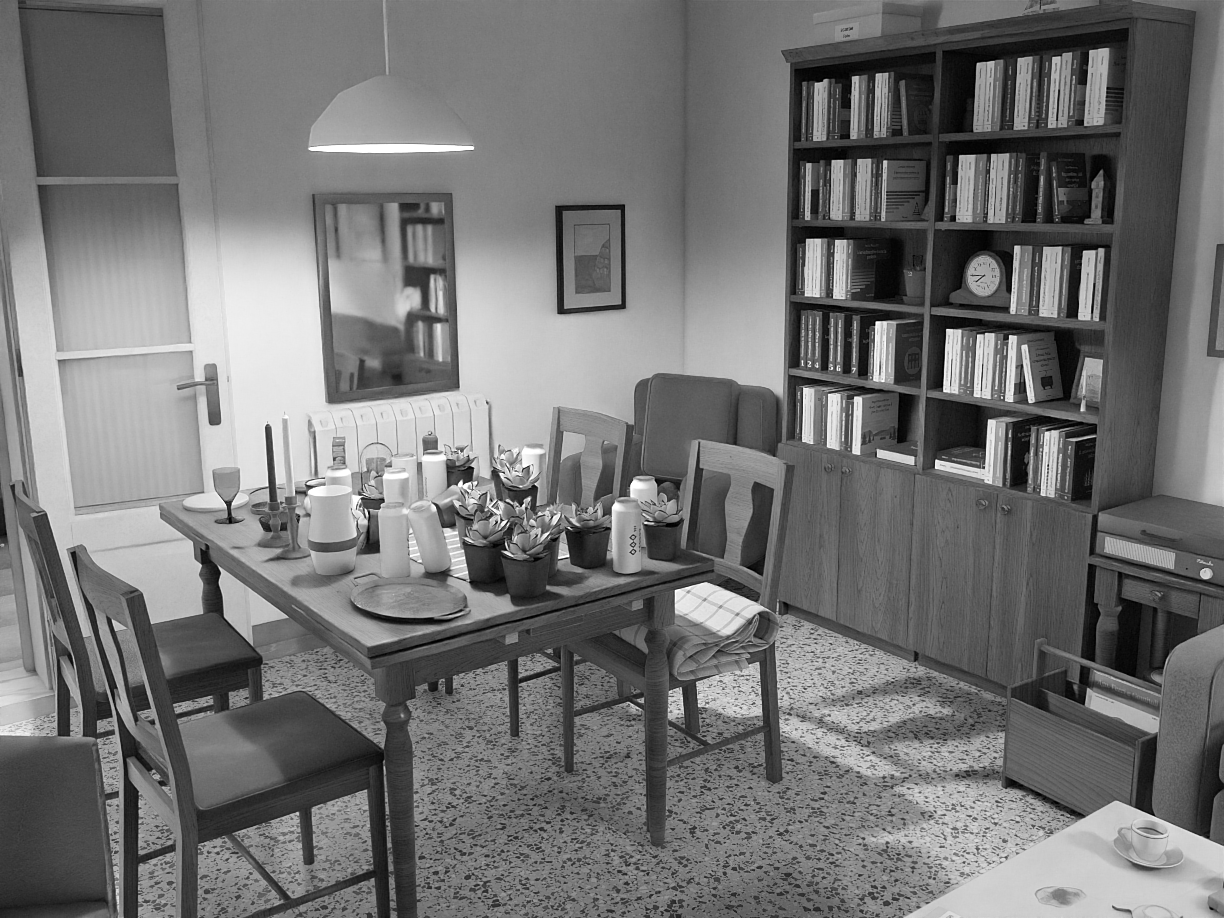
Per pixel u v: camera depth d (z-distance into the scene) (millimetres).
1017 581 3667
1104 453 3409
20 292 3609
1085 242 3657
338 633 2408
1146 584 3241
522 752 3495
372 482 3078
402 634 2357
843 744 3524
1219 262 3333
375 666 2308
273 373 4207
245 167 4027
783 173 4686
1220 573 3050
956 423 4010
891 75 3841
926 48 3698
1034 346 3627
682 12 5010
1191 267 3427
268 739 2570
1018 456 3708
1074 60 3326
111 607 2234
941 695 3858
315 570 2753
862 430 4170
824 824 3081
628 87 4909
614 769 3386
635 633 3032
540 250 4787
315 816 3147
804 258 4268
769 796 3226
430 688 3926
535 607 2521
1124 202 3255
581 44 4739
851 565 4227
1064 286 3451
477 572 2659
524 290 4773
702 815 3131
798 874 2857
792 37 4549
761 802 3195
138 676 2926
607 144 4895
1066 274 3441
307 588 2640
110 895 2057
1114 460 3448
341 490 2777
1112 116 3304
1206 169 3354
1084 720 3139
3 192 3538
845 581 4262
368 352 4386
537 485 3287
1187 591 3149
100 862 2026
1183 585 3118
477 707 3805
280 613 4377
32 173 3566
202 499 3379
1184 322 3466
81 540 3825
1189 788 2689
